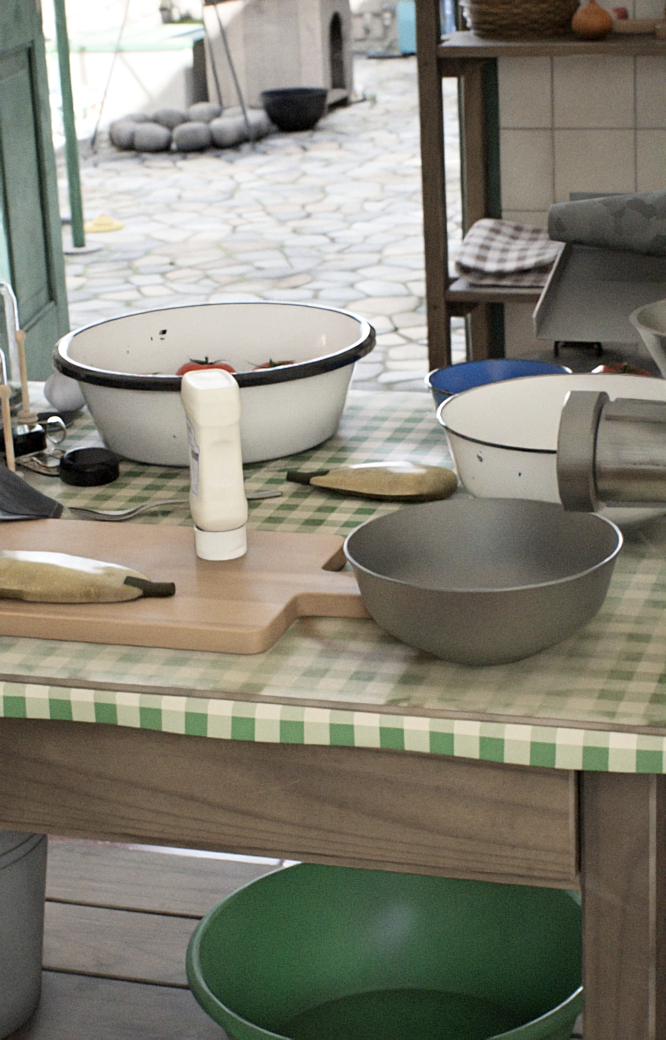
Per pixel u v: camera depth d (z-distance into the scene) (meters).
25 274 5.034
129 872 2.487
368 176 8.178
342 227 7.225
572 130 3.950
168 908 2.400
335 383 2.068
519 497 1.744
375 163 8.458
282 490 1.974
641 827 1.541
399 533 1.644
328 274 6.519
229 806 1.626
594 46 3.538
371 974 2.205
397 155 8.624
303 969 2.178
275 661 1.583
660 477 1.481
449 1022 2.139
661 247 1.944
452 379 2.132
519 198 4.022
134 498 1.974
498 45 3.588
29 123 5.066
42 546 1.796
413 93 10.421
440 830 1.576
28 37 5.040
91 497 1.984
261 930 2.147
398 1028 2.133
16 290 4.964
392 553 1.638
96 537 1.811
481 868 1.575
